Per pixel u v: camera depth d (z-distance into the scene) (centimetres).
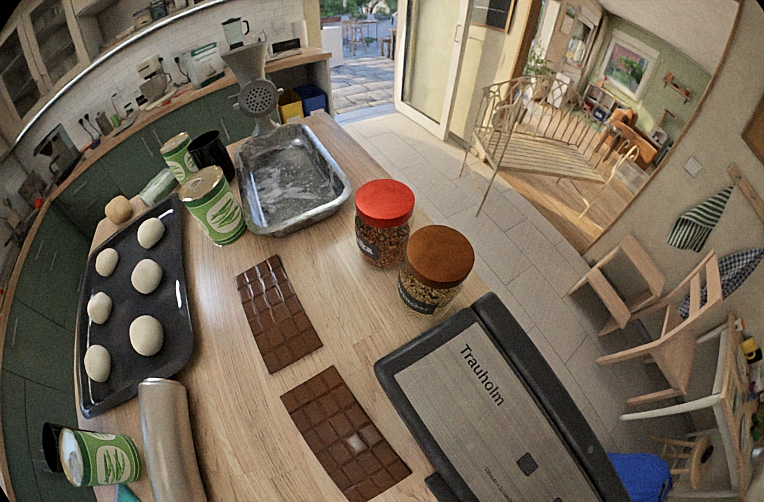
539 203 177.2
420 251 22.3
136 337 21.3
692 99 148.6
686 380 53.9
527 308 127.0
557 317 123.6
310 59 115.8
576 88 364.7
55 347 43.3
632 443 73.7
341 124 232.0
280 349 26.0
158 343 23.6
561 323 121.4
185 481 12.8
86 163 66.2
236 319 28.2
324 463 19.3
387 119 240.5
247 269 32.4
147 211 36.3
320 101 151.7
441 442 15.9
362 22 444.9
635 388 93.5
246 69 36.1
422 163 195.2
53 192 53.7
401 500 17.8
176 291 27.3
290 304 29.2
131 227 34.6
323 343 27.5
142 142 90.5
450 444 15.8
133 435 16.4
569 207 178.5
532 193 183.6
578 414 16.6
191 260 32.8
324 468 19.0
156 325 24.3
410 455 20.8
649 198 86.8
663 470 32.0
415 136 220.8
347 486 18.1
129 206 36.9
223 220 30.8
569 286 135.3
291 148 49.5
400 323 29.3
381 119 240.0
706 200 52.5
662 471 32.1
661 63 167.9
